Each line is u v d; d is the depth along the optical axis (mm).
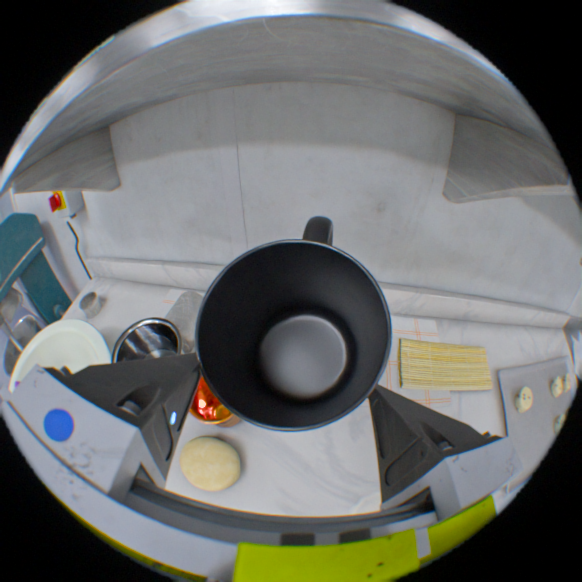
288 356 181
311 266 127
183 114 312
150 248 549
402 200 365
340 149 330
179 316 379
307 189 391
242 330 151
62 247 620
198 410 305
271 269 129
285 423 87
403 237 414
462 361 399
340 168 353
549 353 350
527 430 228
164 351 374
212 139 347
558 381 248
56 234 577
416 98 225
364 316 124
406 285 489
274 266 127
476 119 173
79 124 138
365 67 121
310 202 407
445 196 321
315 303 176
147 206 461
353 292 123
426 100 211
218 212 451
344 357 174
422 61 64
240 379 129
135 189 432
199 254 536
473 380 361
